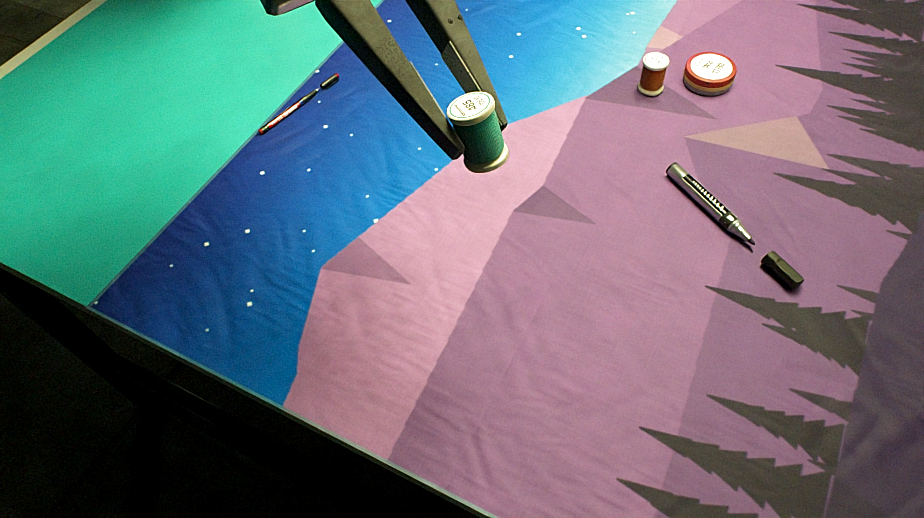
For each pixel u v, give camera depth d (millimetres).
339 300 652
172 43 940
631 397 568
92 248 718
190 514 1246
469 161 420
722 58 792
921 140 719
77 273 699
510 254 669
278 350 623
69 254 716
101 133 833
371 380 596
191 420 1123
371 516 1005
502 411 569
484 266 663
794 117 755
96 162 801
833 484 512
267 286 669
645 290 631
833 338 586
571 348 600
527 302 633
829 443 532
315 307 649
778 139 737
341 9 392
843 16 859
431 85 839
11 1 2424
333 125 807
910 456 521
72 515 1262
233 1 994
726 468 526
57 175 793
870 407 547
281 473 1068
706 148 737
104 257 709
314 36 924
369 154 772
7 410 1408
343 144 786
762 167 714
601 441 547
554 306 628
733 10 885
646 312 617
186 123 832
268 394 596
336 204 729
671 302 621
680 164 725
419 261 673
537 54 860
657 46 851
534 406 570
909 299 604
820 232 656
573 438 550
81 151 815
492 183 730
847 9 867
